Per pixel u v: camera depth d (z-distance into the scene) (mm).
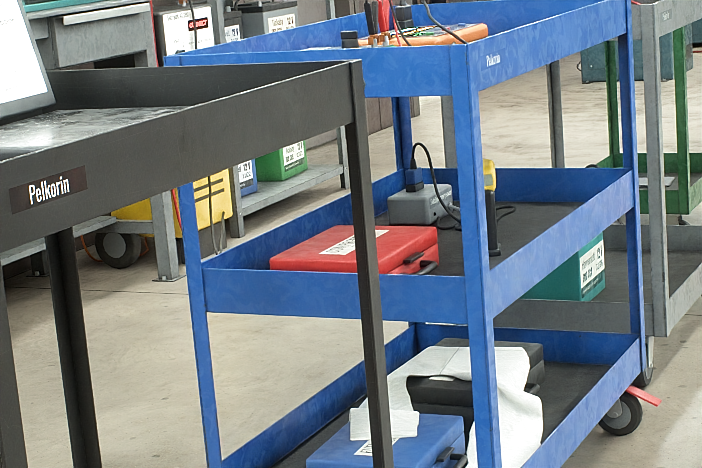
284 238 2757
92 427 2178
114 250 5003
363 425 2671
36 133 1780
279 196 5619
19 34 1968
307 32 2825
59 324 2135
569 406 2905
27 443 3358
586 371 3110
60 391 3722
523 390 2959
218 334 4120
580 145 6727
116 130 1397
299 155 6006
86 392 2168
